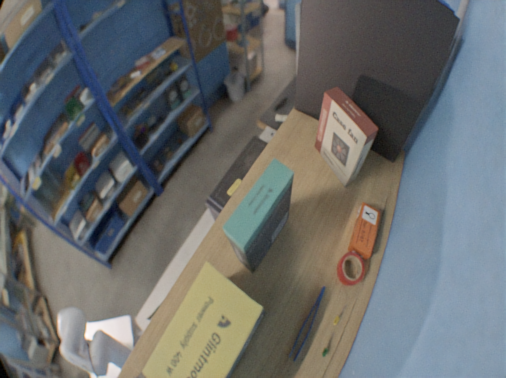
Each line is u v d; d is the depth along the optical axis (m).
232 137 2.411
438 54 0.229
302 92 0.470
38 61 0.671
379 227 0.366
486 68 0.129
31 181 0.750
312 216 0.383
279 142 0.469
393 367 0.147
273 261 0.347
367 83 0.356
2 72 0.366
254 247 0.269
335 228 0.370
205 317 0.218
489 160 0.113
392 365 0.150
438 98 0.300
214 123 2.538
